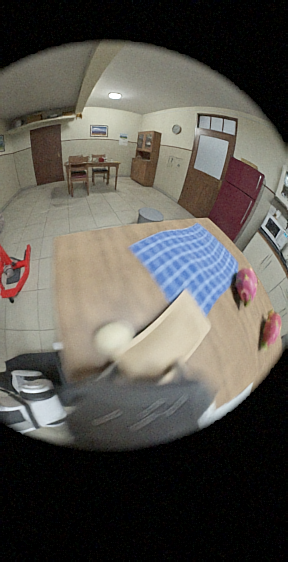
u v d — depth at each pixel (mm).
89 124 2451
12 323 702
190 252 278
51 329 756
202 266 241
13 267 995
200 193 1897
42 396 109
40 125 1967
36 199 2528
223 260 258
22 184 3173
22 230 1638
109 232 321
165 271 235
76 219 1858
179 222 387
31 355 457
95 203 2291
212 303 171
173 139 1929
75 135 2633
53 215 1947
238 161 565
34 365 407
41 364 428
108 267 242
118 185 3268
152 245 291
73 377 94
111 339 115
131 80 568
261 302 120
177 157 2111
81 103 1372
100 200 2403
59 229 1665
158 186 3207
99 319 168
